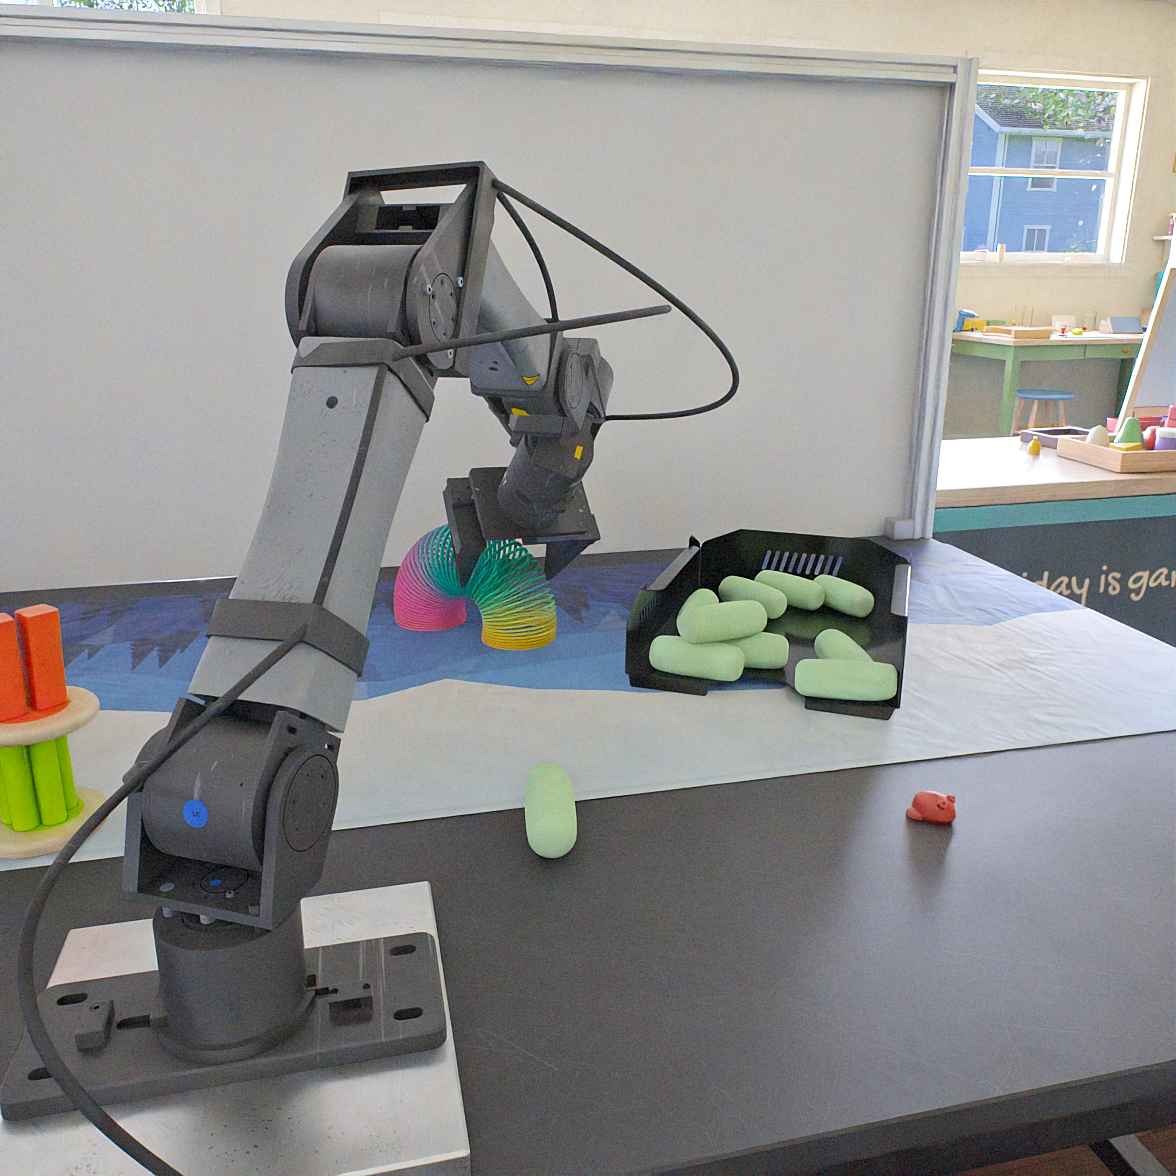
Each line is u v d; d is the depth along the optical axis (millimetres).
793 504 1374
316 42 1060
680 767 759
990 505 1572
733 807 705
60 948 559
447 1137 419
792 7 5333
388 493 511
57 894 607
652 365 1274
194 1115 430
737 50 1162
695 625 879
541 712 851
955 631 1043
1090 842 664
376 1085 445
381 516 506
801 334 1309
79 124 1056
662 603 1025
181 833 437
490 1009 513
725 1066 477
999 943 565
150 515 1182
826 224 1276
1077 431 1984
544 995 523
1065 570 1638
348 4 4789
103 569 1186
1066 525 1613
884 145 1265
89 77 1047
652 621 990
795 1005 517
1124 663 961
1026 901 602
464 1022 505
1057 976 539
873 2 5438
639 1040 493
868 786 734
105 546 1180
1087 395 6492
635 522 1327
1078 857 647
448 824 683
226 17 1035
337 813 694
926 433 1358
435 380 558
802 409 1338
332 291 524
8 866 633
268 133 1100
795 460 1356
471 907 595
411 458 533
